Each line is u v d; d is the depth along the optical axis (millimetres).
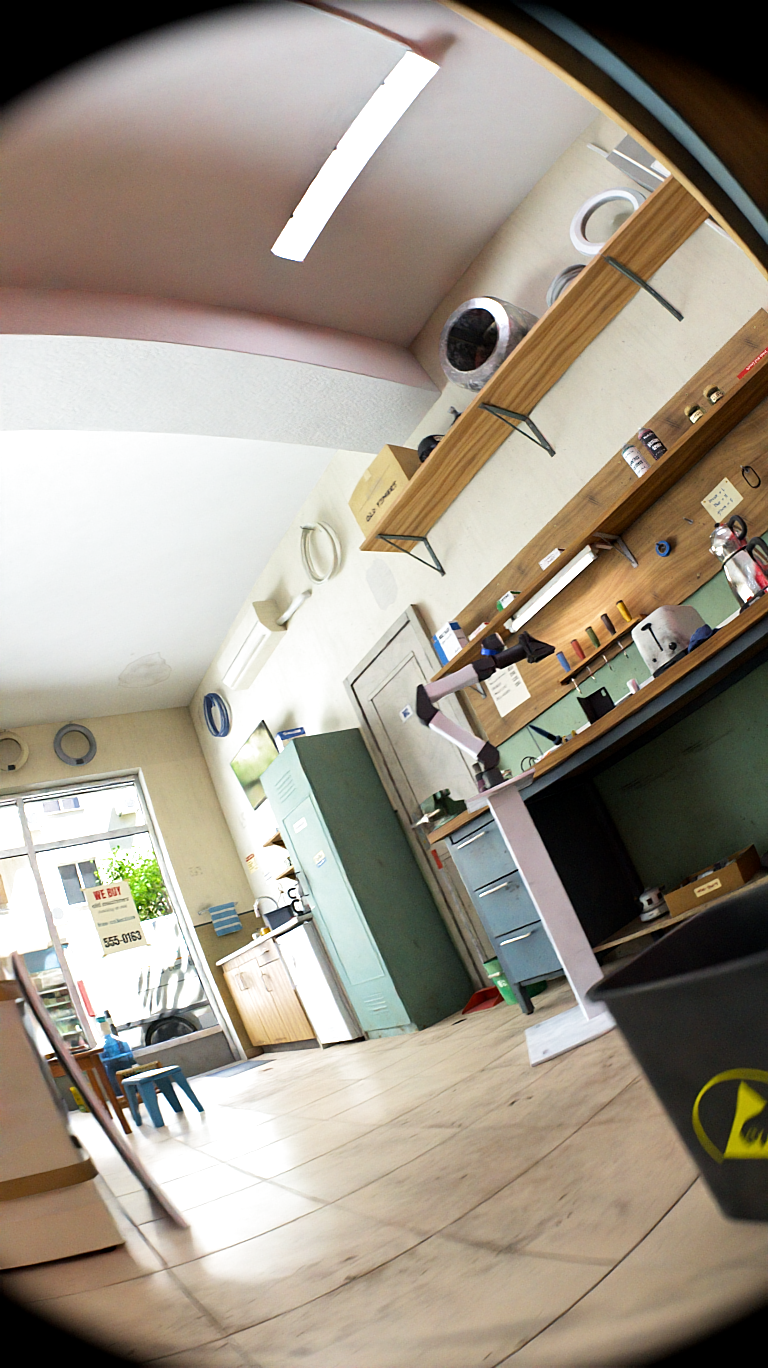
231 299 2595
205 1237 983
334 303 2862
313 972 3816
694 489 2210
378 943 3372
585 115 2029
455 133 2053
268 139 1836
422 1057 2447
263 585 4813
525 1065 1684
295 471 3962
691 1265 426
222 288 2513
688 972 690
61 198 1682
